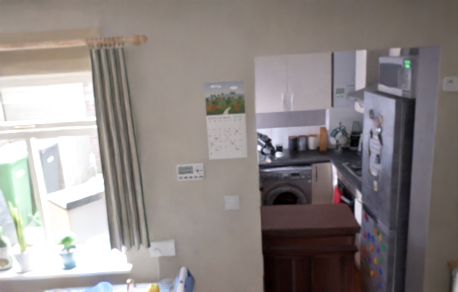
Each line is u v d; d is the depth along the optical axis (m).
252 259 2.307
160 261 2.304
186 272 2.178
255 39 2.005
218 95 2.063
